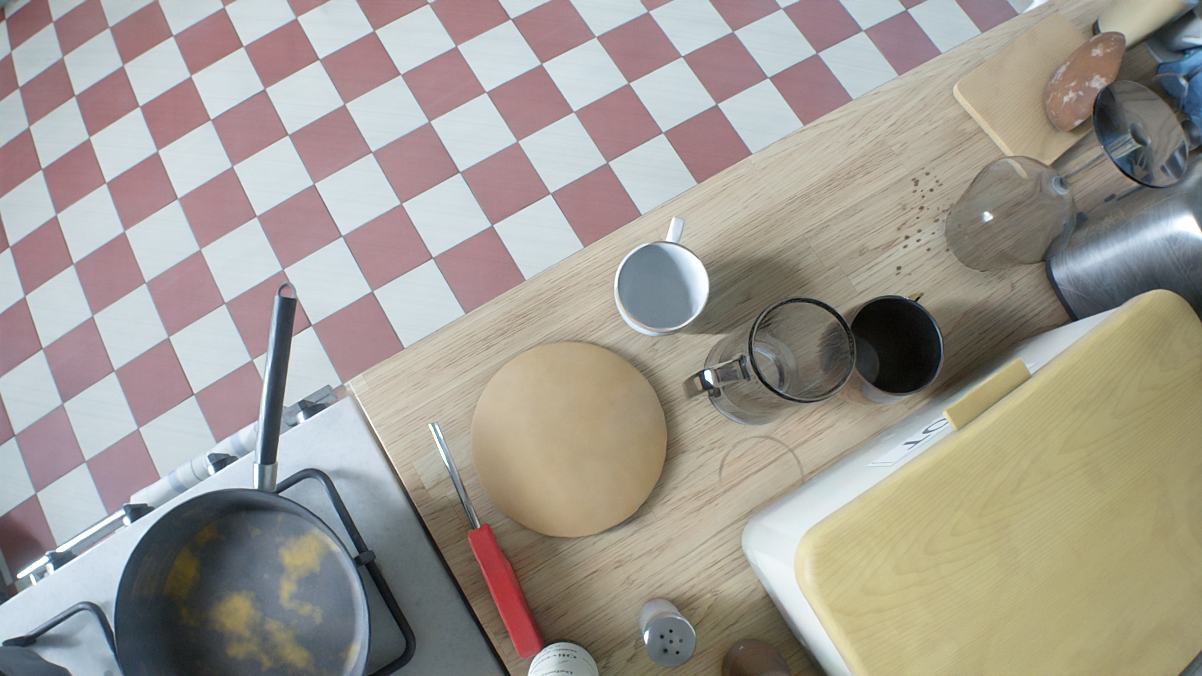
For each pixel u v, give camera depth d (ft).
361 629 1.809
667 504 1.970
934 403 1.941
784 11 5.690
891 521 1.359
